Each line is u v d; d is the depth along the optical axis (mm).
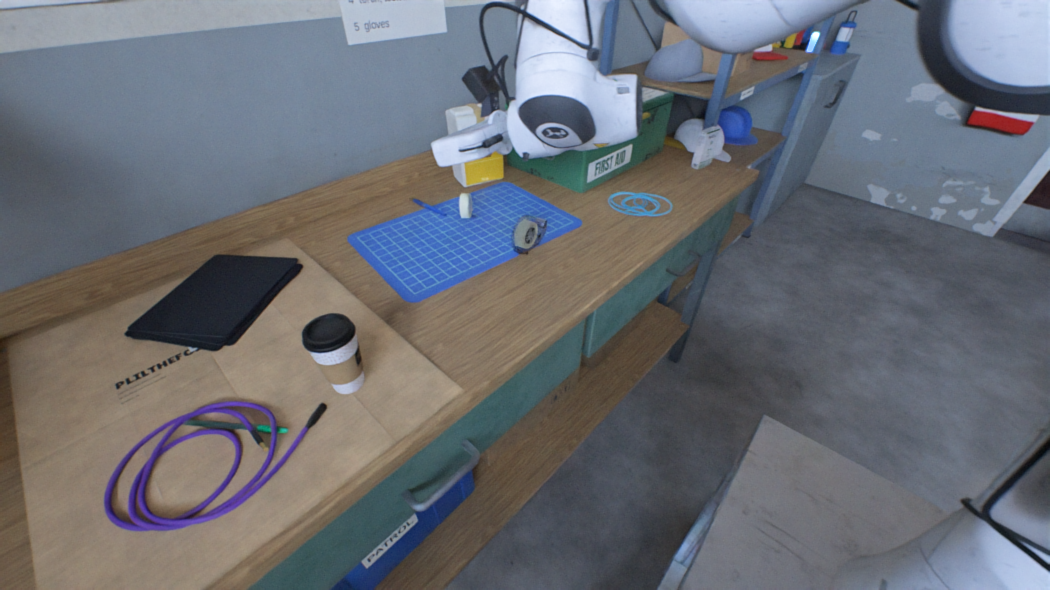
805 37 2259
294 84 829
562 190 1086
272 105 817
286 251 852
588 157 1018
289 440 523
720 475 1346
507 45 1164
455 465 664
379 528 582
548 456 1161
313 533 464
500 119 621
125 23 626
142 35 645
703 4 285
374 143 1009
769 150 1951
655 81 1393
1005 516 330
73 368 608
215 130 768
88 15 595
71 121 629
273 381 594
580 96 450
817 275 2192
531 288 770
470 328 687
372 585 898
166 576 406
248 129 806
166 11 652
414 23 945
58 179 646
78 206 677
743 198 2550
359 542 561
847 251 2374
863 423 1497
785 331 1864
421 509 569
